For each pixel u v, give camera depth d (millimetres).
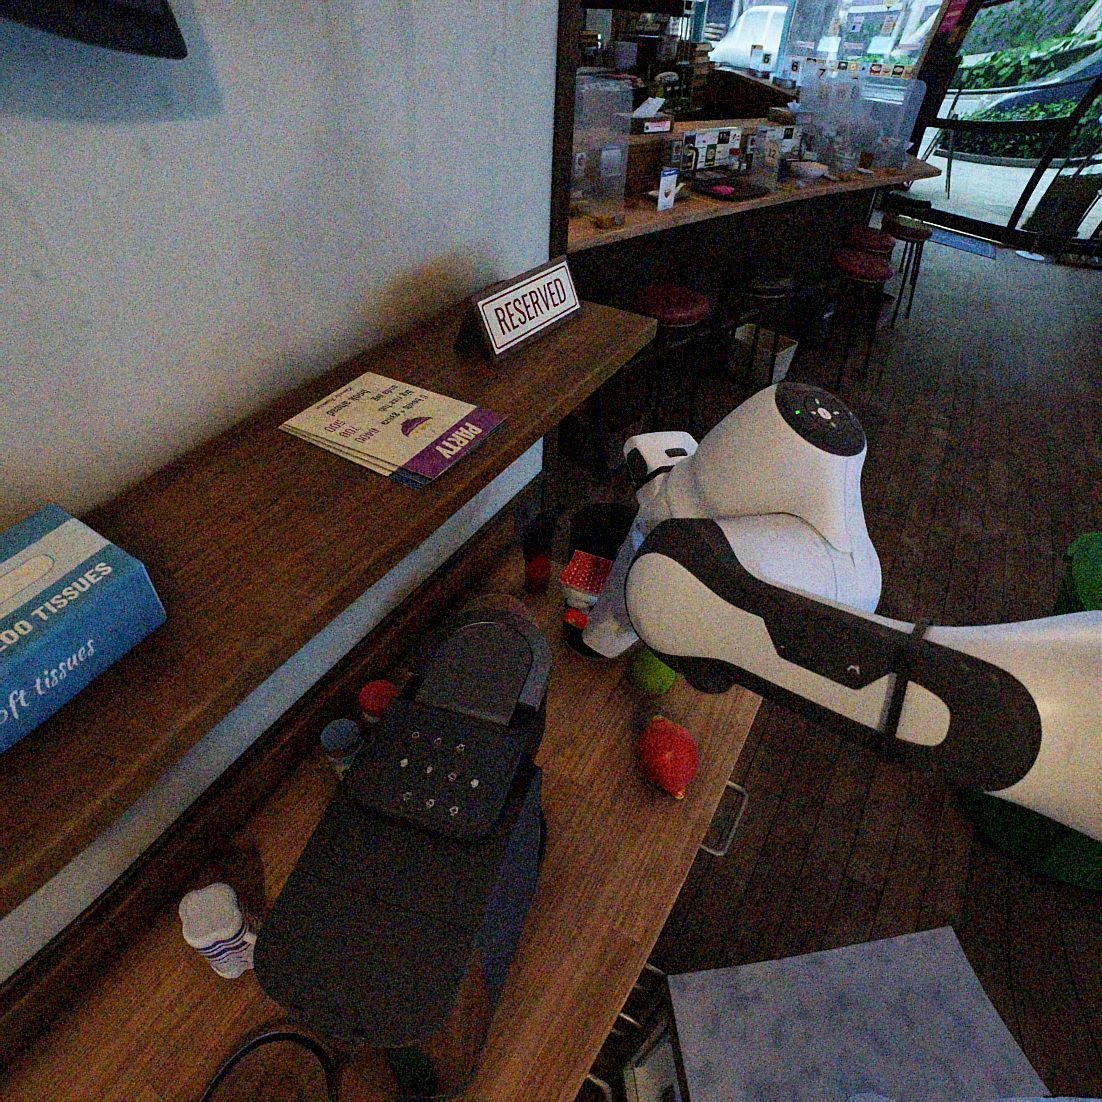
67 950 561
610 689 881
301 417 547
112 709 337
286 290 545
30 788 299
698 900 1489
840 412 443
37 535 362
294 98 470
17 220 355
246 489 480
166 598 398
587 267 2688
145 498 468
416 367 629
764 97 5088
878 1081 706
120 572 343
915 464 2865
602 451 2555
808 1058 716
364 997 372
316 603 401
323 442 524
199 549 431
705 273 3259
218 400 528
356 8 483
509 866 474
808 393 444
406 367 628
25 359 379
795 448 422
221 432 542
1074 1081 1275
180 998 584
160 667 360
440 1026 368
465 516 955
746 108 5542
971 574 2349
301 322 573
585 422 2631
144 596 359
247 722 702
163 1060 555
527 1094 544
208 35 404
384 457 510
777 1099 688
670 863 715
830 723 331
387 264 637
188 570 417
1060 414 3341
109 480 465
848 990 771
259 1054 556
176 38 352
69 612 321
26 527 366
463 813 443
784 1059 715
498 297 641
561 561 2308
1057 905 1478
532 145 764
